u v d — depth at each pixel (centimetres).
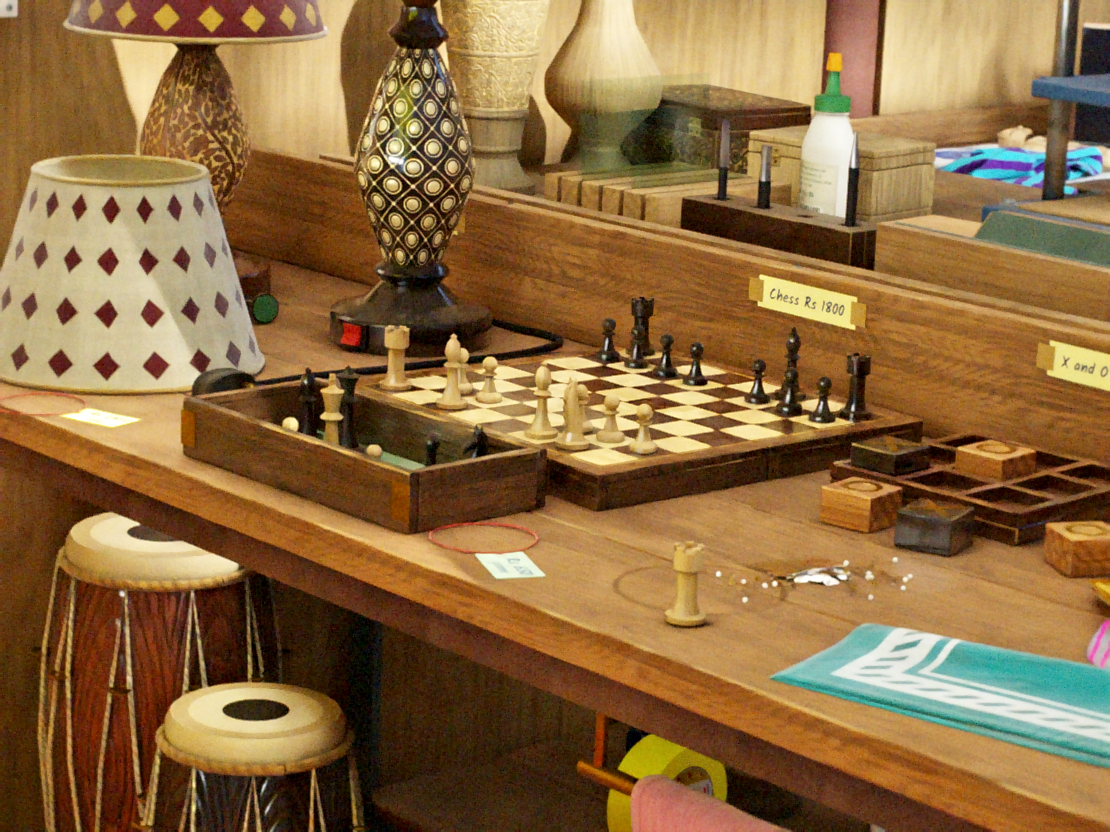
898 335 204.0
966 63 337.5
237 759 213.6
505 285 236.6
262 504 178.9
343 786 218.8
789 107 284.2
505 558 168.6
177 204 208.6
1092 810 132.0
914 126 330.4
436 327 222.3
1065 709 145.3
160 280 207.3
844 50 321.5
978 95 340.2
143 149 239.0
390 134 221.1
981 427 199.2
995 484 181.9
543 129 294.7
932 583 167.3
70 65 255.2
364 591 177.9
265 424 182.5
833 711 144.2
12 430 201.3
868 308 205.9
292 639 286.1
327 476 178.0
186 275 208.5
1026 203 266.9
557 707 313.4
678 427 192.8
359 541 171.6
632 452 185.4
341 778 218.5
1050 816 133.0
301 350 223.4
